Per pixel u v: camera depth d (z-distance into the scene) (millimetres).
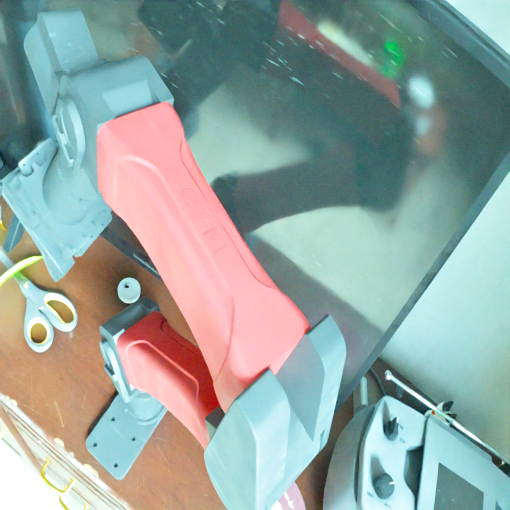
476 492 527
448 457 534
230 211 440
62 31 266
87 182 318
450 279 628
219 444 260
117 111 246
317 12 271
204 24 311
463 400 783
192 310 254
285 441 246
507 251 549
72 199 339
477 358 701
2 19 391
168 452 548
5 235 588
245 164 391
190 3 303
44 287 578
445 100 271
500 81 246
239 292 236
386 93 289
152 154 239
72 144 257
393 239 371
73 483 801
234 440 237
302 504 580
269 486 261
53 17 261
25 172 345
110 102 241
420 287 391
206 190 251
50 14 260
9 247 572
